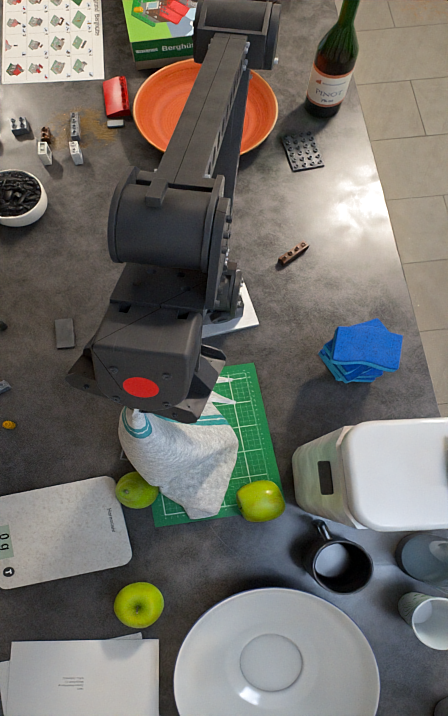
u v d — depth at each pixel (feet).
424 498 1.830
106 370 1.188
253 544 3.095
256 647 2.934
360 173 3.719
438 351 6.455
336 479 2.012
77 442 3.244
